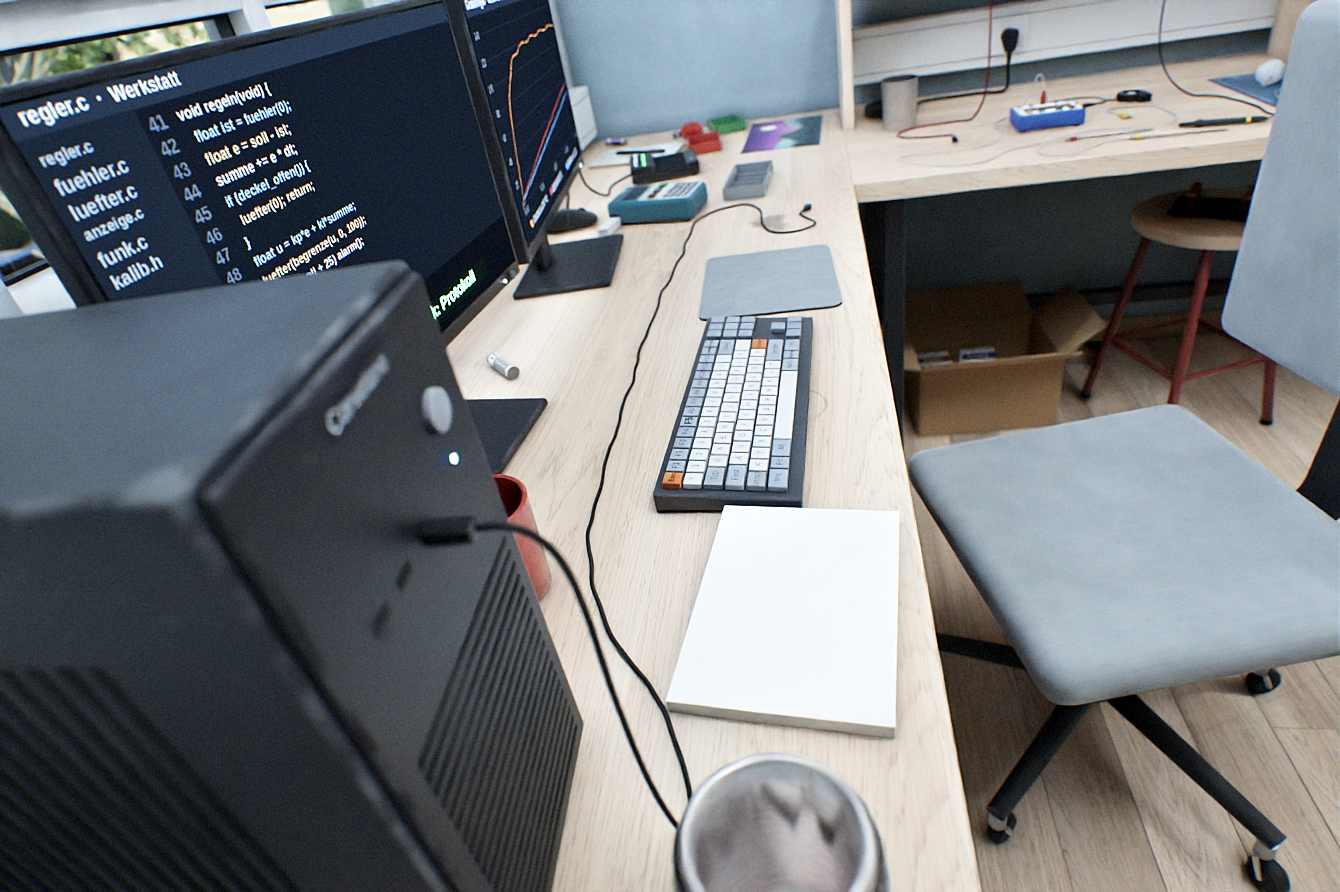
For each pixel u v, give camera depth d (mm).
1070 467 1088
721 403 807
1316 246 901
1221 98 1504
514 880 361
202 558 203
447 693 314
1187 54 1804
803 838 374
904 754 462
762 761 347
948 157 1470
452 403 347
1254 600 846
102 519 197
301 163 615
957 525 1041
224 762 262
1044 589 912
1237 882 1017
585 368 971
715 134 1880
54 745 267
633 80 2038
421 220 776
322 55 637
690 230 1356
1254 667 821
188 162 514
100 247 455
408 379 308
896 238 1535
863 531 617
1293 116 898
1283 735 1172
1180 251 2064
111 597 216
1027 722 1269
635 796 469
